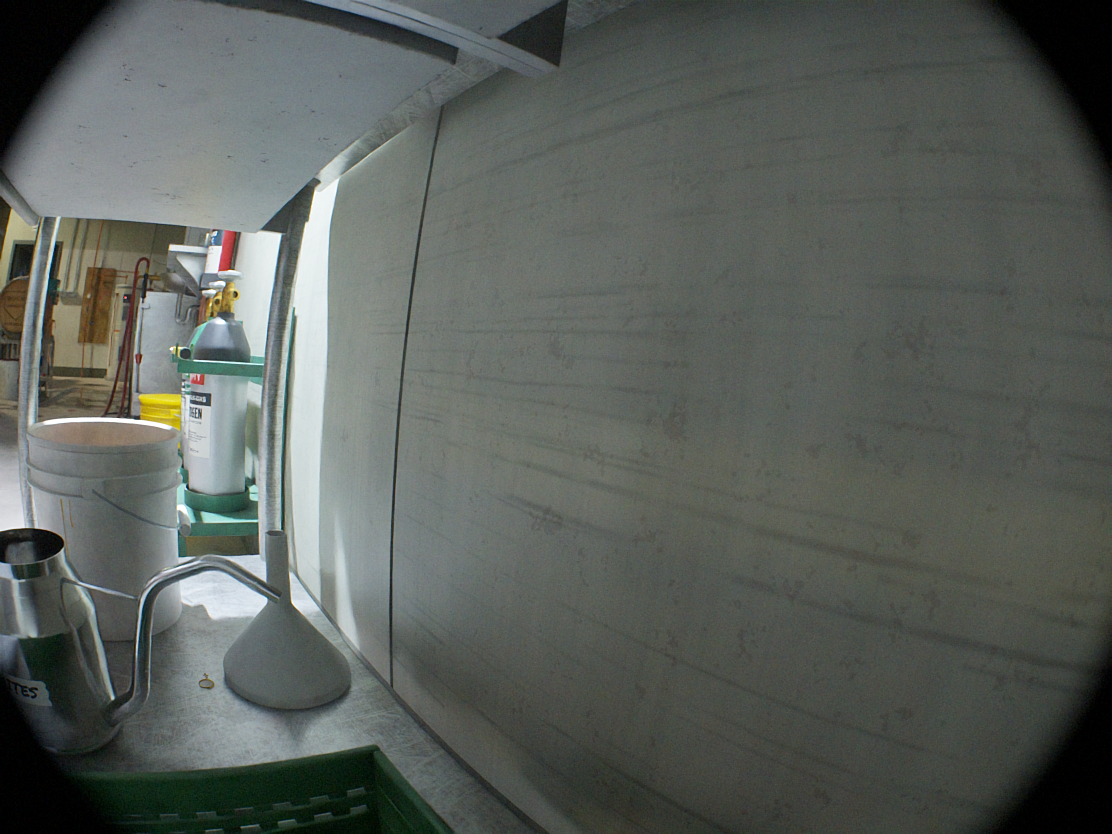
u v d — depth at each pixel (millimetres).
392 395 622
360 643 706
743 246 296
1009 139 168
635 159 358
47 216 474
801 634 259
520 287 449
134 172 396
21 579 244
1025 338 176
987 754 162
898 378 229
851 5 222
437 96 513
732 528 298
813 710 246
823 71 246
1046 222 161
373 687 530
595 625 374
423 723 570
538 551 422
